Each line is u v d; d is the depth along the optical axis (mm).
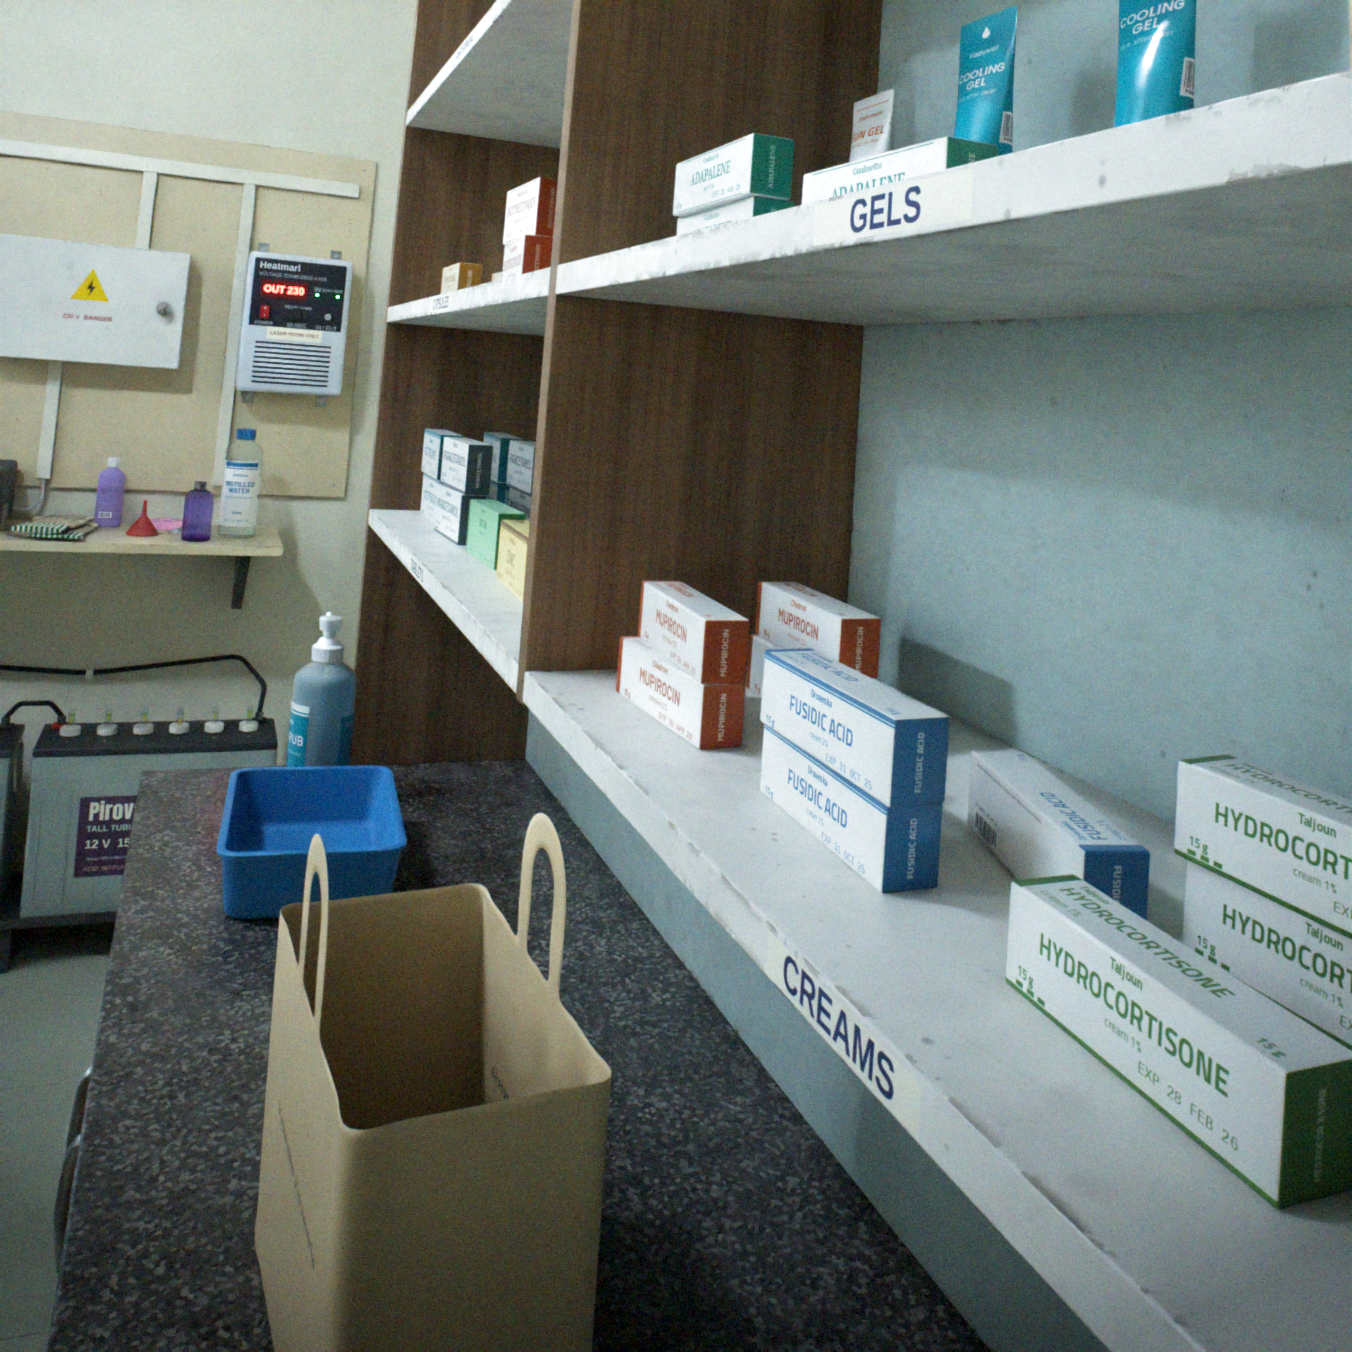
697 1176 677
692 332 729
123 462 2767
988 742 598
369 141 3056
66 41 2783
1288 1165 247
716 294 607
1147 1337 218
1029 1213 252
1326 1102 252
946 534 669
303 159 2973
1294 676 447
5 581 2667
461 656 1398
